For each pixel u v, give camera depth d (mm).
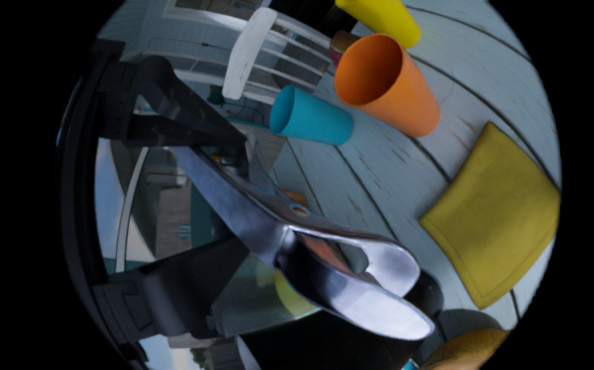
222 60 2189
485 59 98
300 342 75
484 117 117
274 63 2560
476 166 124
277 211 60
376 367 60
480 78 111
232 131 96
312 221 61
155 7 968
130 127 65
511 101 84
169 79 55
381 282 60
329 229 59
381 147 235
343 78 154
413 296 120
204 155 83
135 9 666
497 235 99
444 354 71
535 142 64
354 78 160
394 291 57
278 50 2399
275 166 500
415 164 192
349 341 77
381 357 66
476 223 122
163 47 1554
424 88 119
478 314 90
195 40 1741
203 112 77
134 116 67
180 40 1621
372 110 128
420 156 187
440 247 151
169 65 53
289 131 231
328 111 242
